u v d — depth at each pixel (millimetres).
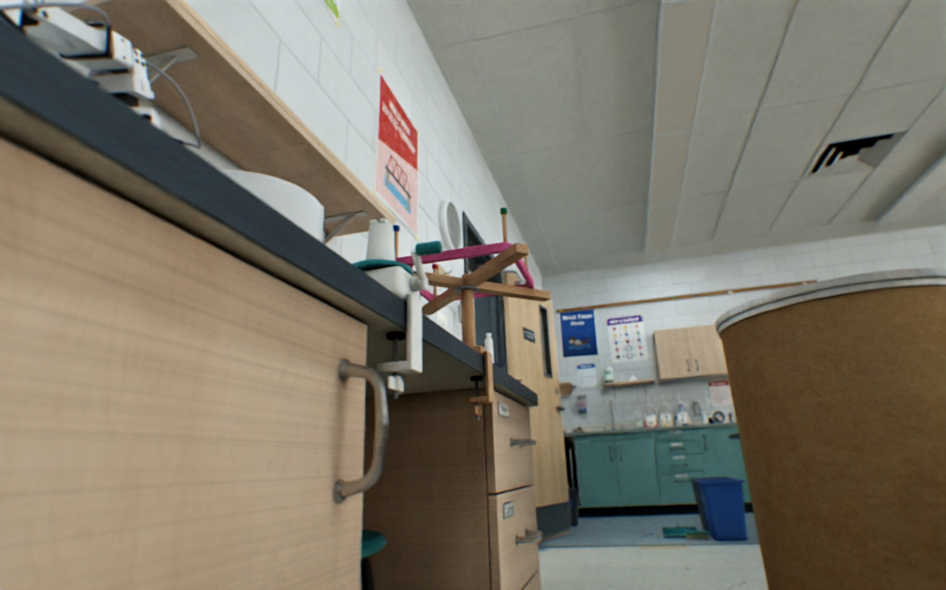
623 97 3535
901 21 3007
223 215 325
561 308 6661
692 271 6385
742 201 5070
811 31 3049
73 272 254
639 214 5244
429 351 706
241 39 1348
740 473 5069
